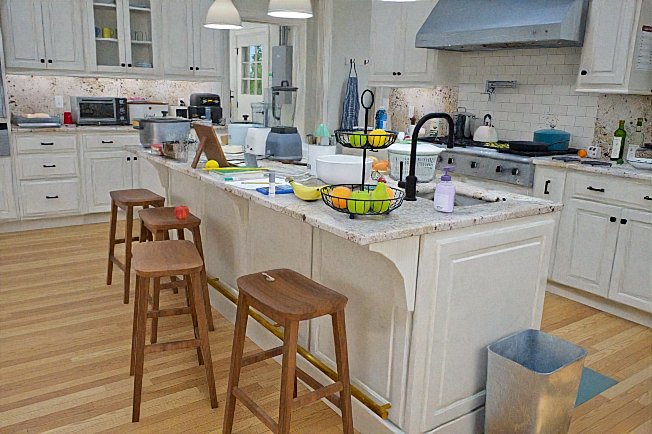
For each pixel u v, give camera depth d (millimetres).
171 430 2119
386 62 5166
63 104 5264
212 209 3182
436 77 4701
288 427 1782
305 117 6905
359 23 7072
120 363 2610
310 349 2416
